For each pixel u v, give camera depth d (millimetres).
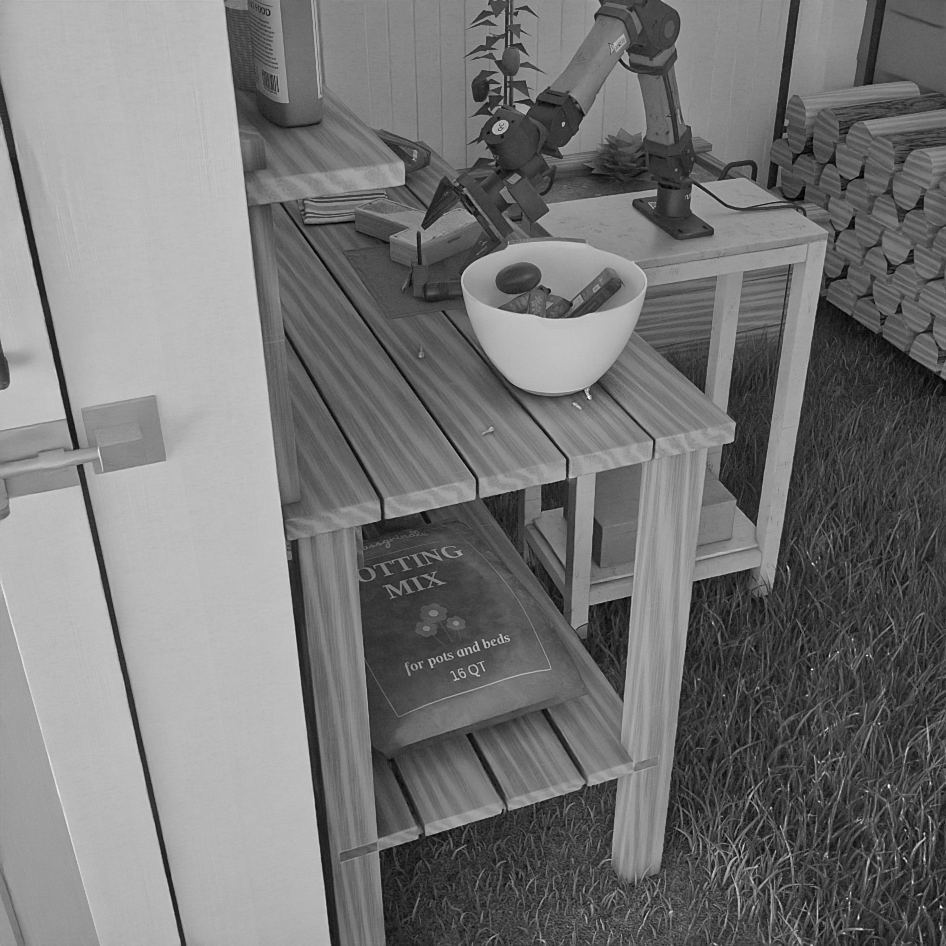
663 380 1648
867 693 2412
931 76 3638
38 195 1018
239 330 1145
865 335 3699
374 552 2161
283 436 1361
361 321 1803
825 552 2689
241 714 1385
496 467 1472
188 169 1052
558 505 2959
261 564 1290
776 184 4134
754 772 2241
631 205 2306
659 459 1584
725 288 2507
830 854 2086
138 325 1107
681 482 1616
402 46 3435
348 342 1747
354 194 2227
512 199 1865
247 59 1399
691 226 2191
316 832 1528
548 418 1567
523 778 1853
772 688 2267
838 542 2716
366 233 2075
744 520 2644
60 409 1106
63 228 1039
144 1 972
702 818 2141
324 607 1505
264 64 1286
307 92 1289
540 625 2014
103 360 1112
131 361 1122
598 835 2123
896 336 3363
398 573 2108
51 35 960
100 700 1287
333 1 3253
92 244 1055
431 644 1954
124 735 1322
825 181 3518
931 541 2810
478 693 1894
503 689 1905
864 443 3131
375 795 1827
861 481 2981
